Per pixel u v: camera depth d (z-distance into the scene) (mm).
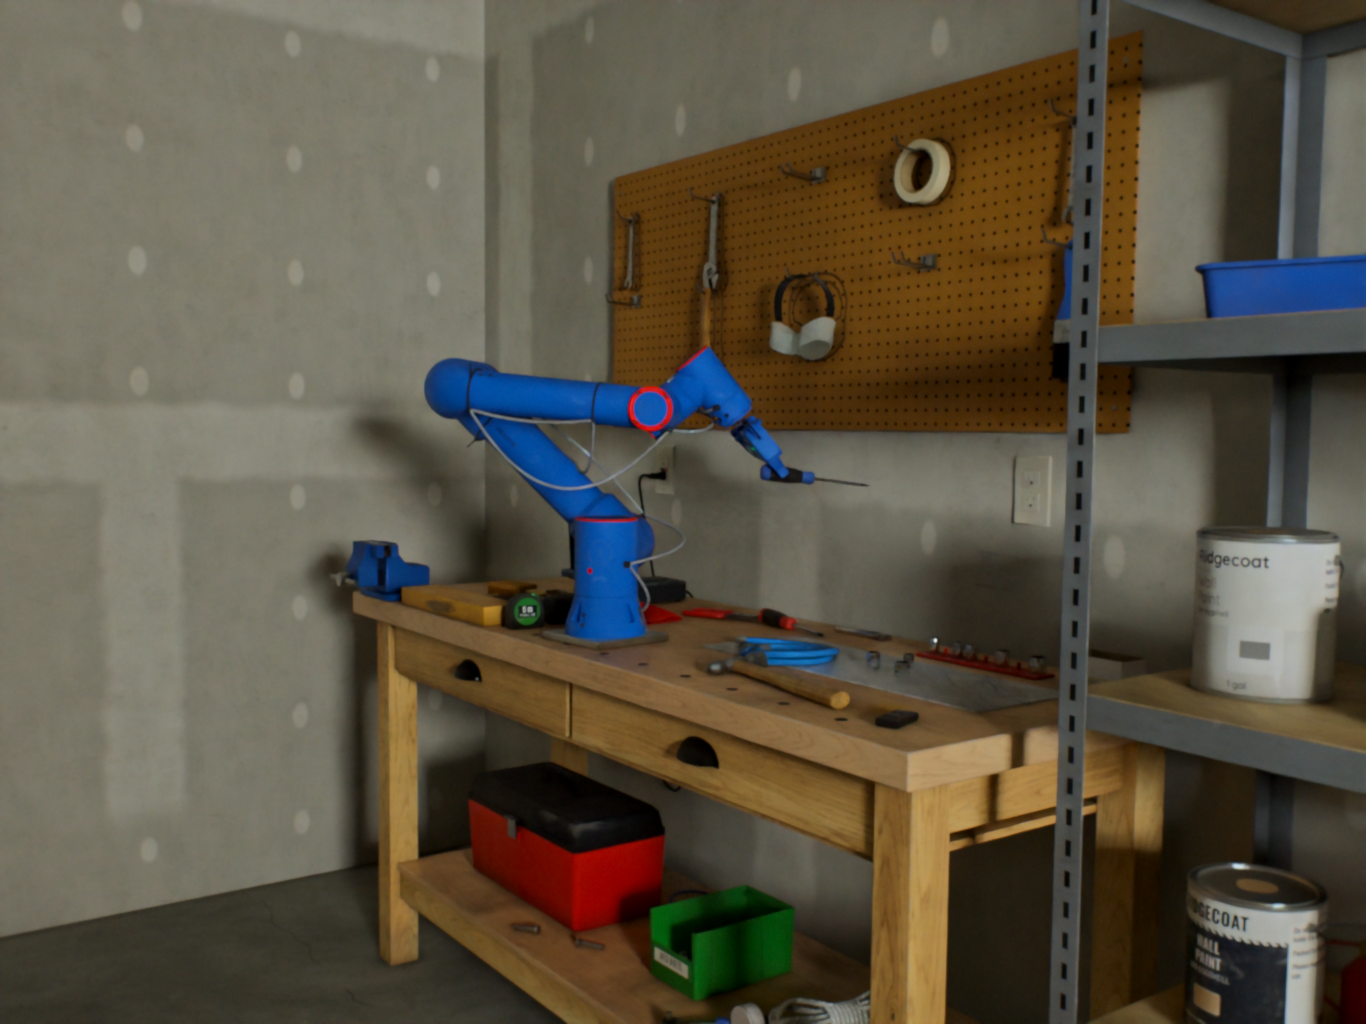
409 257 3680
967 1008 2362
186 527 3366
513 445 2468
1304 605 1464
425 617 2689
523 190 3613
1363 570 1751
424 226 3701
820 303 2590
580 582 2325
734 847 2920
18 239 3096
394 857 3007
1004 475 2251
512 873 2797
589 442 3371
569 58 3388
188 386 3347
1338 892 1794
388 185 3630
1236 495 1898
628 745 2172
